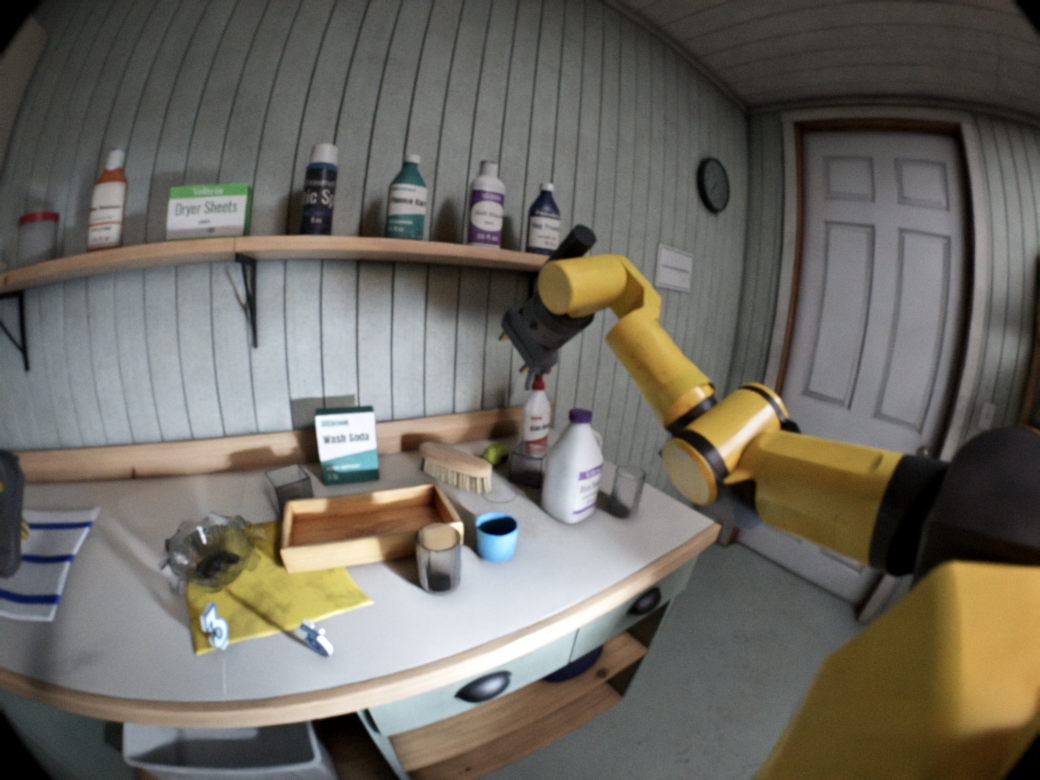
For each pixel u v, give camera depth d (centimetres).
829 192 130.0
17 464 9.9
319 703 27.2
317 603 42.0
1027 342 49.1
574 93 94.5
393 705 36.6
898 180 96.8
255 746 51.1
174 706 17.3
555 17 81.8
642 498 81.1
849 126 106.7
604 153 106.7
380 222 78.3
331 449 72.0
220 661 26.9
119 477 51.5
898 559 14.7
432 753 51.2
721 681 101.4
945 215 79.9
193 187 41.2
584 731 86.7
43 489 33.1
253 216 61.7
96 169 33.2
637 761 73.3
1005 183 42.3
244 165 56.6
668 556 60.5
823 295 144.6
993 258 59.2
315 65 56.5
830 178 127.4
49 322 34.3
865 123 97.3
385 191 76.6
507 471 90.2
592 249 114.2
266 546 50.5
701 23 90.5
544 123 92.7
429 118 76.0
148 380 55.3
